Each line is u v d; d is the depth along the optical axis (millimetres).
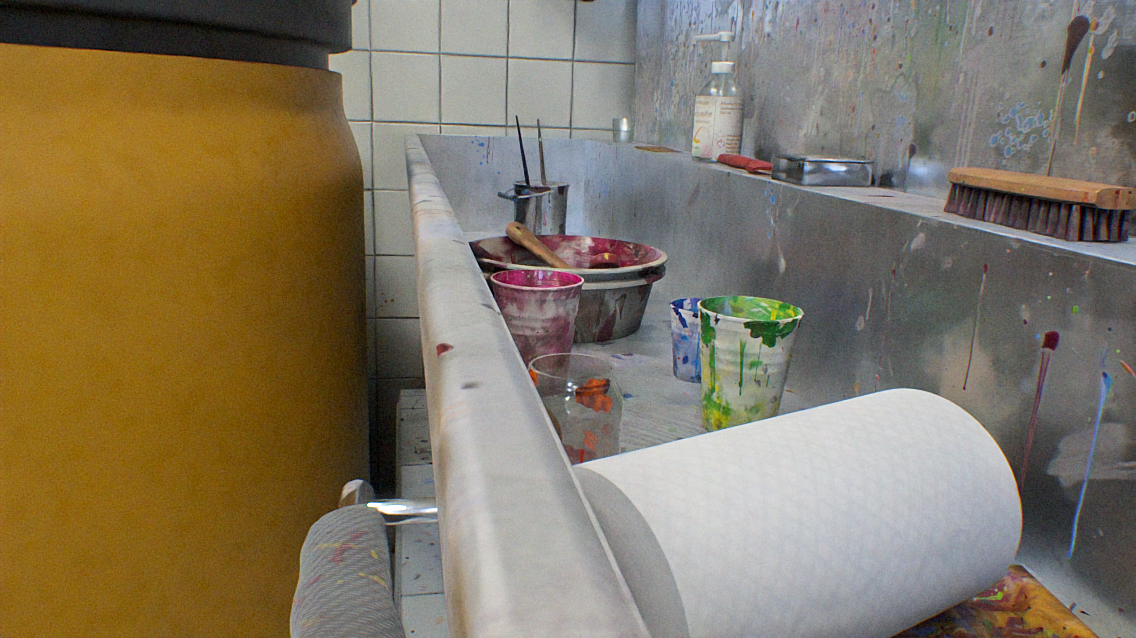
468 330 282
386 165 1873
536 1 1843
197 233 686
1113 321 492
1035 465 554
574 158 1892
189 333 695
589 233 1862
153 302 664
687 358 906
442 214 563
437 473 202
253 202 734
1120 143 608
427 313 319
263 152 750
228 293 723
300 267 807
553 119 1916
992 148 739
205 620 758
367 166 1865
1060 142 663
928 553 395
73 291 616
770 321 712
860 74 950
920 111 841
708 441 395
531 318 814
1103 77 622
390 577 377
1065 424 529
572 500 167
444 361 253
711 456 377
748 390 737
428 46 1825
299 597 353
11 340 594
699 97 1219
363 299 1009
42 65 592
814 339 850
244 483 772
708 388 760
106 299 635
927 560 394
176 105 675
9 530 620
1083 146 641
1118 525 490
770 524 352
